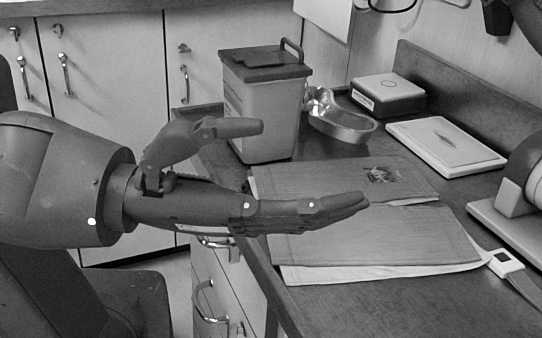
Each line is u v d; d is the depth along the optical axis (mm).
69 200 363
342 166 771
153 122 1410
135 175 354
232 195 351
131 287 1115
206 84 1413
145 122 1401
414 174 760
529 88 784
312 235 627
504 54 817
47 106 1275
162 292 1109
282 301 529
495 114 824
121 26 1244
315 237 624
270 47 788
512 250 631
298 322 504
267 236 623
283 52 771
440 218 669
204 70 1388
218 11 1318
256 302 709
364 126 865
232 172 757
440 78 928
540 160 616
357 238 626
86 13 1172
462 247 619
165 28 1288
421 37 992
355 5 1043
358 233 634
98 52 1255
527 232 639
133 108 1366
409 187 729
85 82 1281
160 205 356
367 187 725
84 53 1243
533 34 432
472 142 836
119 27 1243
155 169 341
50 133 385
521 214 664
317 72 1410
